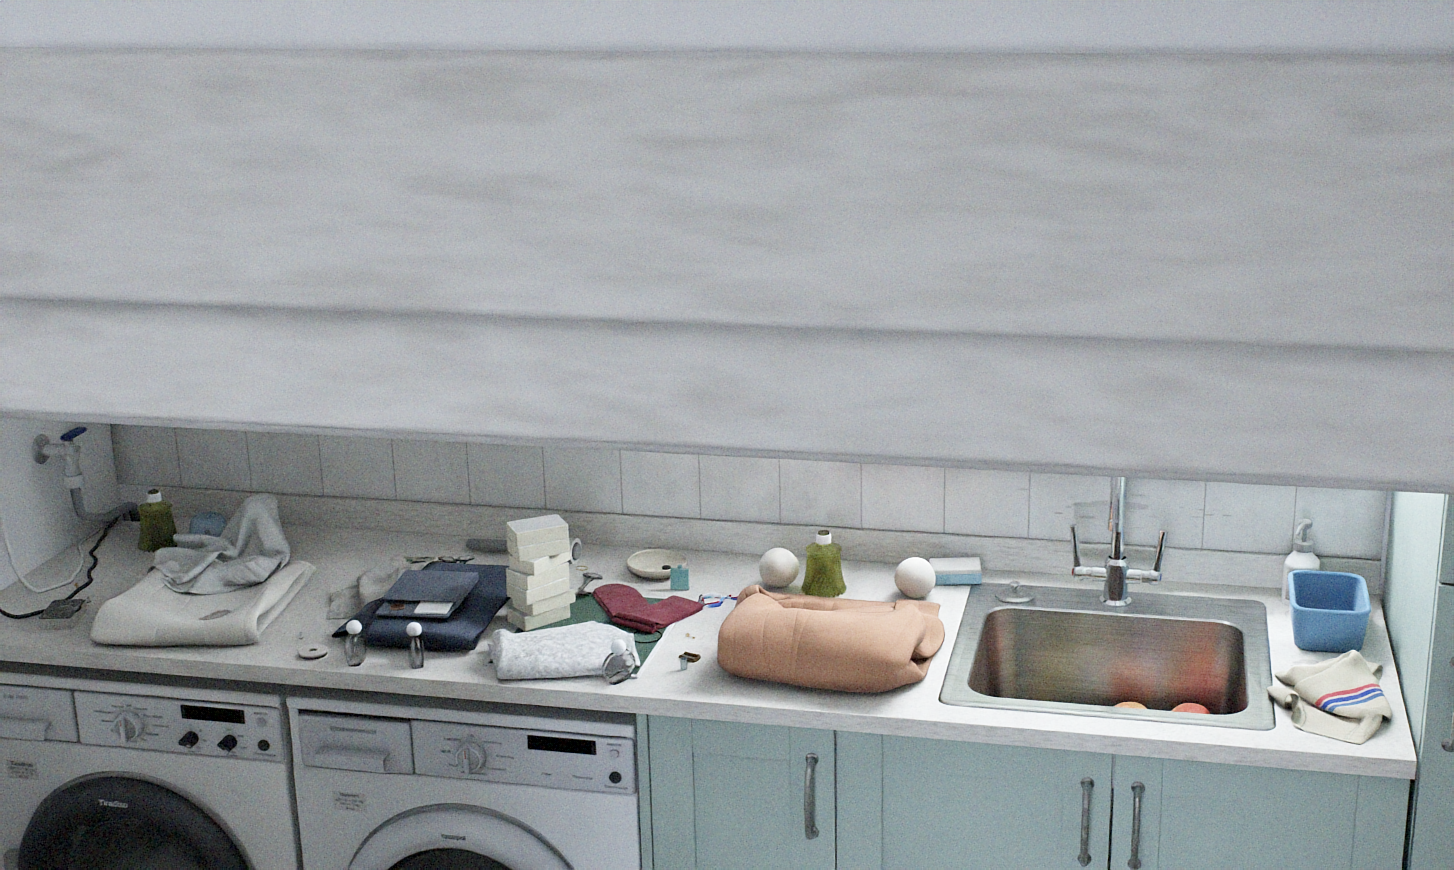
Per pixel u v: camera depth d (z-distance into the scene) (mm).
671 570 3334
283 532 3525
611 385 313
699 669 3028
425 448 3594
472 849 3089
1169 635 3185
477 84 295
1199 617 3172
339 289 311
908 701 2901
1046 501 3345
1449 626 2642
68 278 322
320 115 303
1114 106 274
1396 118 266
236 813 3227
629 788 3031
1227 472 294
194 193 312
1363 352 284
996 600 3260
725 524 3491
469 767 3054
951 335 297
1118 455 297
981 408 300
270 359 326
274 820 3214
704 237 294
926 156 282
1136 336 284
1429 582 2704
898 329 292
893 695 2922
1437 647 2655
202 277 316
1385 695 2884
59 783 3294
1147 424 294
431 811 3120
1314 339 278
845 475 3416
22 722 3249
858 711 2872
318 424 328
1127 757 2813
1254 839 2816
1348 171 269
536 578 3161
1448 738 2690
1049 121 277
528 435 320
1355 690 2848
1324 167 270
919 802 2924
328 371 324
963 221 284
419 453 3600
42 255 322
